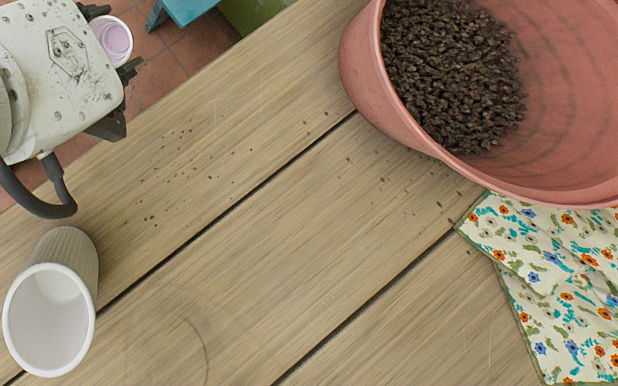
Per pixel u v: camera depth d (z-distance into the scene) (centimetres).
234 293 35.0
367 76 33.8
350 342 33.2
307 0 43.3
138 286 35.8
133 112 122.5
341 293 34.4
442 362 32.3
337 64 40.8
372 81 33.1
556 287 32.0
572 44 33.4
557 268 32.0
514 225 34.6
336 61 40.9
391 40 37.5
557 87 34.2
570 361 31.6
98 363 34.1
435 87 36.8
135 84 125.4
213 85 41.1
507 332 32.6
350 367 32.7
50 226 37.9
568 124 32.4
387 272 34.6
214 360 33.6
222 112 40.1
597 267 31.0
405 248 35.1
